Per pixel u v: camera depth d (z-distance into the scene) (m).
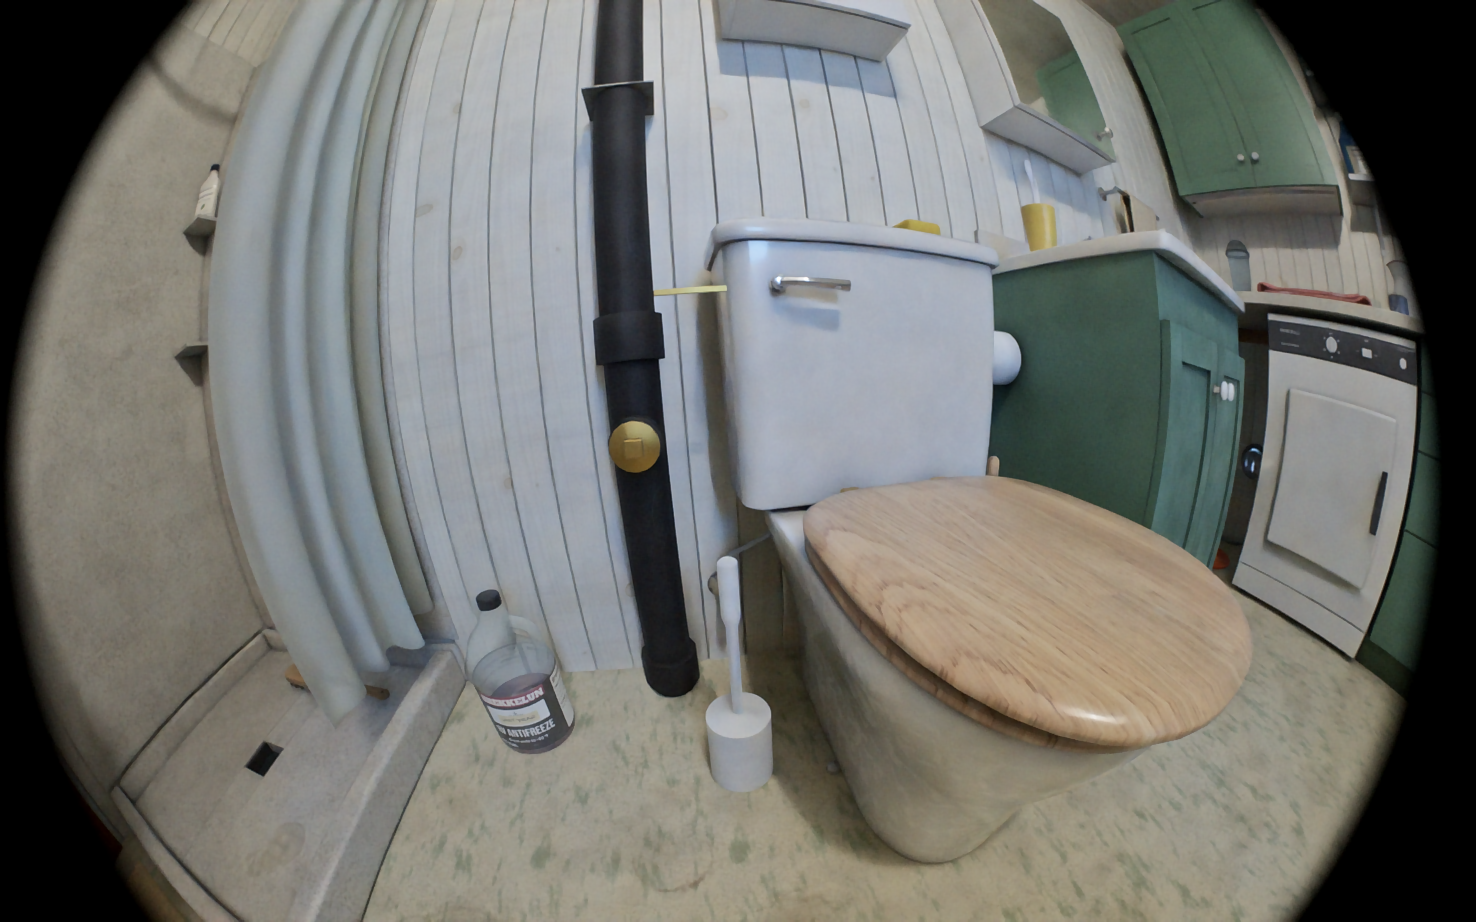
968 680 0.182
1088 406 0.501
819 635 0.485
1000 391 0.721
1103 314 0.428
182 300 0.328
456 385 0.639
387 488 0.605
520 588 0.753
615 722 0.676
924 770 0.273
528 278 0.607
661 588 0.676
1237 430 0.411
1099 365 0.461
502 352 0.635
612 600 0.785
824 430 0.542
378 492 0.597
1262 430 0.625
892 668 0.258
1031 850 0.306
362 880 0.234
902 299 0.503
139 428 0.249
